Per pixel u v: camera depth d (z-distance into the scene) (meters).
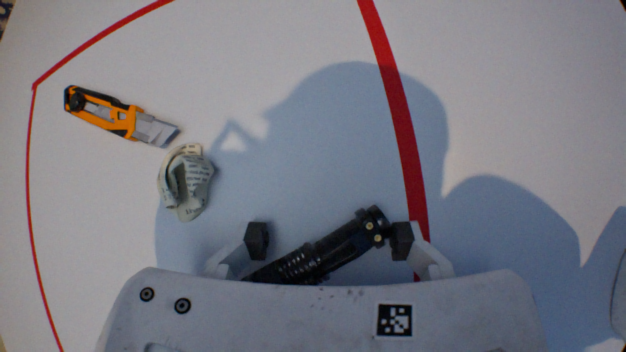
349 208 0.154
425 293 0.087
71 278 0.175
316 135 0.159
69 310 0.174
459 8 0.154
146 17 0.182
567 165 0.136
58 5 0.214
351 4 0.163
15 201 0.194
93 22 0.194
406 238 0.124
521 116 0.145
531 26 0.146
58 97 0.191
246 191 0.161
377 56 0.158
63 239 0.178
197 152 0.162
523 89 0.145
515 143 0.144
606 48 0.132
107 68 0.183
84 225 0.175
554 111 0.140
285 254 0.156
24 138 0.198
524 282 0.079
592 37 0.135
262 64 0.165
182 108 0.169
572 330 0.122
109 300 0.168
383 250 0.151
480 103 0.149
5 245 0.196
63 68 0.194
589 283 0.124
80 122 0.182
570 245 0.131
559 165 0.138
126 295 0.089
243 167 0.162
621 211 0.122
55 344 0.176
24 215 0.190
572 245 0.131
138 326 0.079
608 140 0.129
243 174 0.162
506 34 0.149
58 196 0.181
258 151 0.162
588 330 0.118
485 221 0.144
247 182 0.161
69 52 0.195
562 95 0.140
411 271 0.148
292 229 0.157
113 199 0.172
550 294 0.131
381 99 0.156
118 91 0.178
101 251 0.171
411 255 0.126
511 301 0.073
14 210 0.194
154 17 0.181
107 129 0.161
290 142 0.160
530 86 0.144
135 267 0.166
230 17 0.171
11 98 0.212
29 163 0.193
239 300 0.093
